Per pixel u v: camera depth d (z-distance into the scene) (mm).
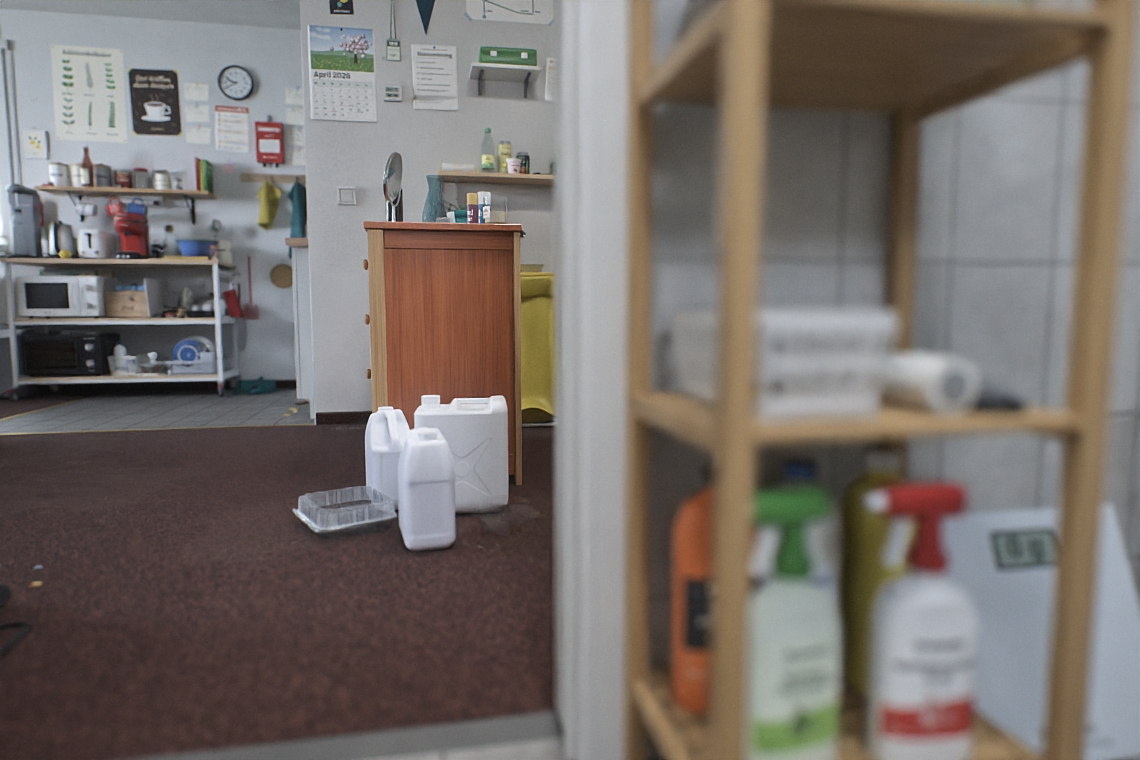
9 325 4253
